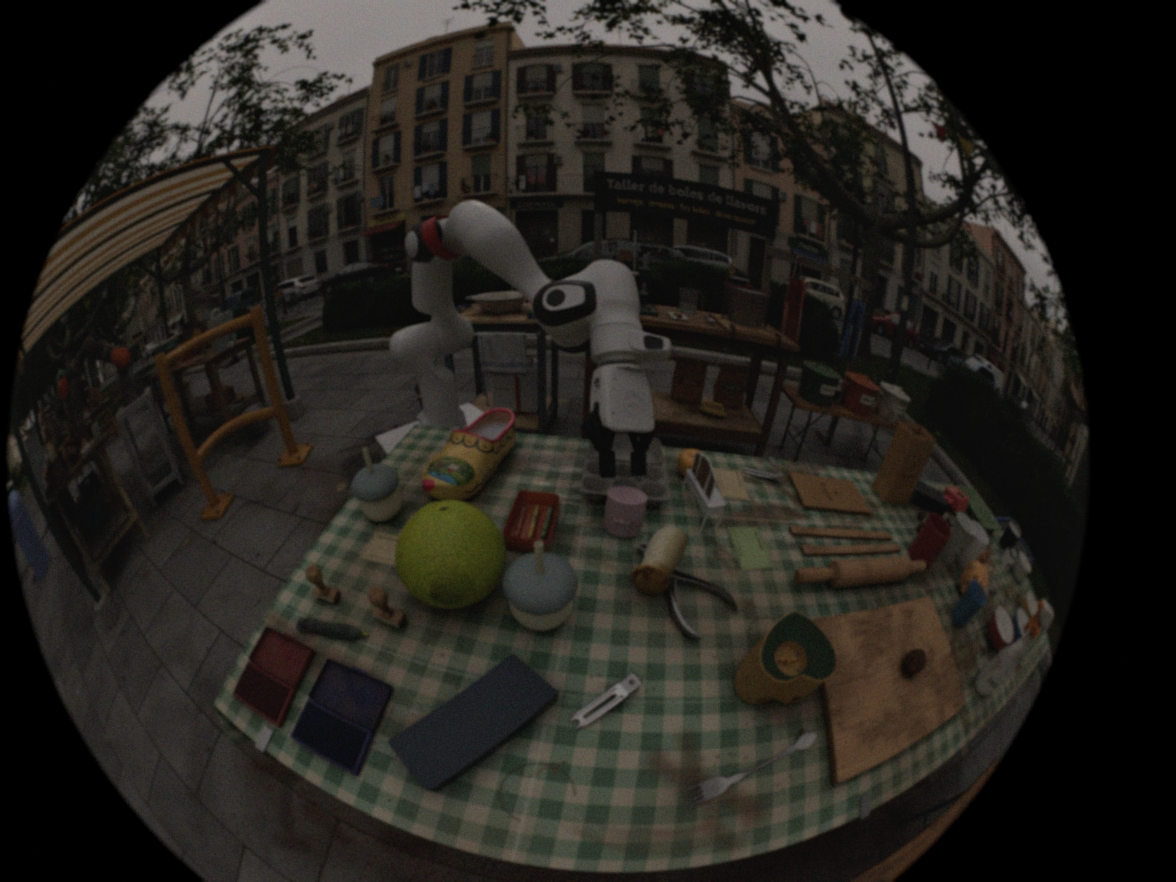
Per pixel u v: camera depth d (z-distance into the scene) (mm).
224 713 250
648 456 778
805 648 309
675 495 672
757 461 765
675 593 473
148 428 2824
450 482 617
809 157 2821
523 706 332
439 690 365
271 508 1664
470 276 4238
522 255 643
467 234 604
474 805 245
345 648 396
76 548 609
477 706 330
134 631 718
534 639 434
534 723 336
